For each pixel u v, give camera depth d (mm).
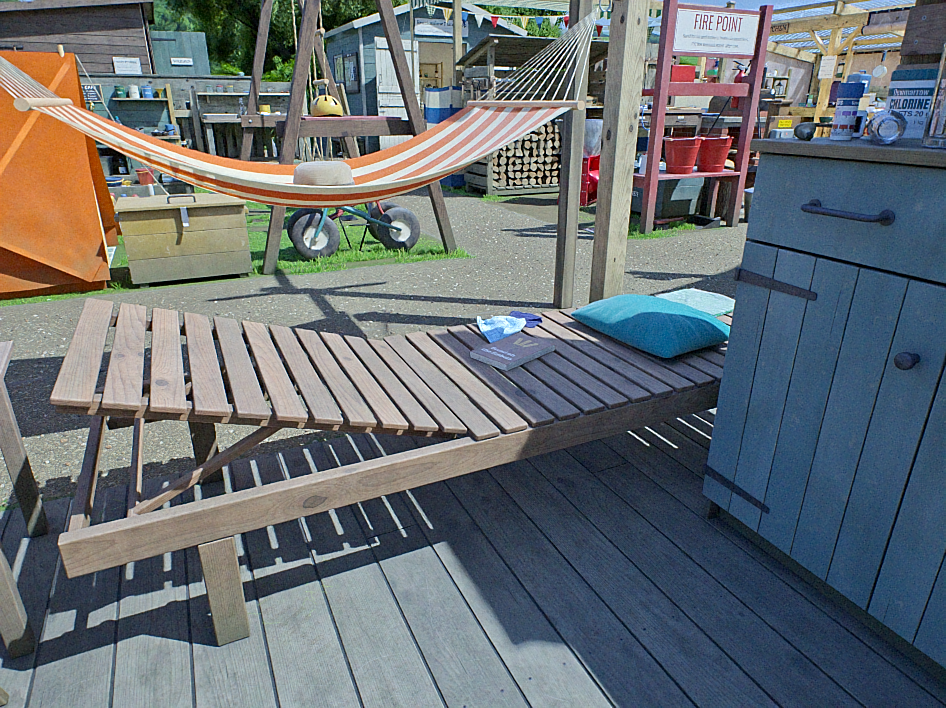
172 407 987
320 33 3986
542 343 1659
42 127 3237
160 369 1110
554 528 1462
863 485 1094
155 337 1253
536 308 3044
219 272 3480
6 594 1070
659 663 1114
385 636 1165
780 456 1247
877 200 994
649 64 7486
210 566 1075
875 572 1100
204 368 1171
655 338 1586
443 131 2407
